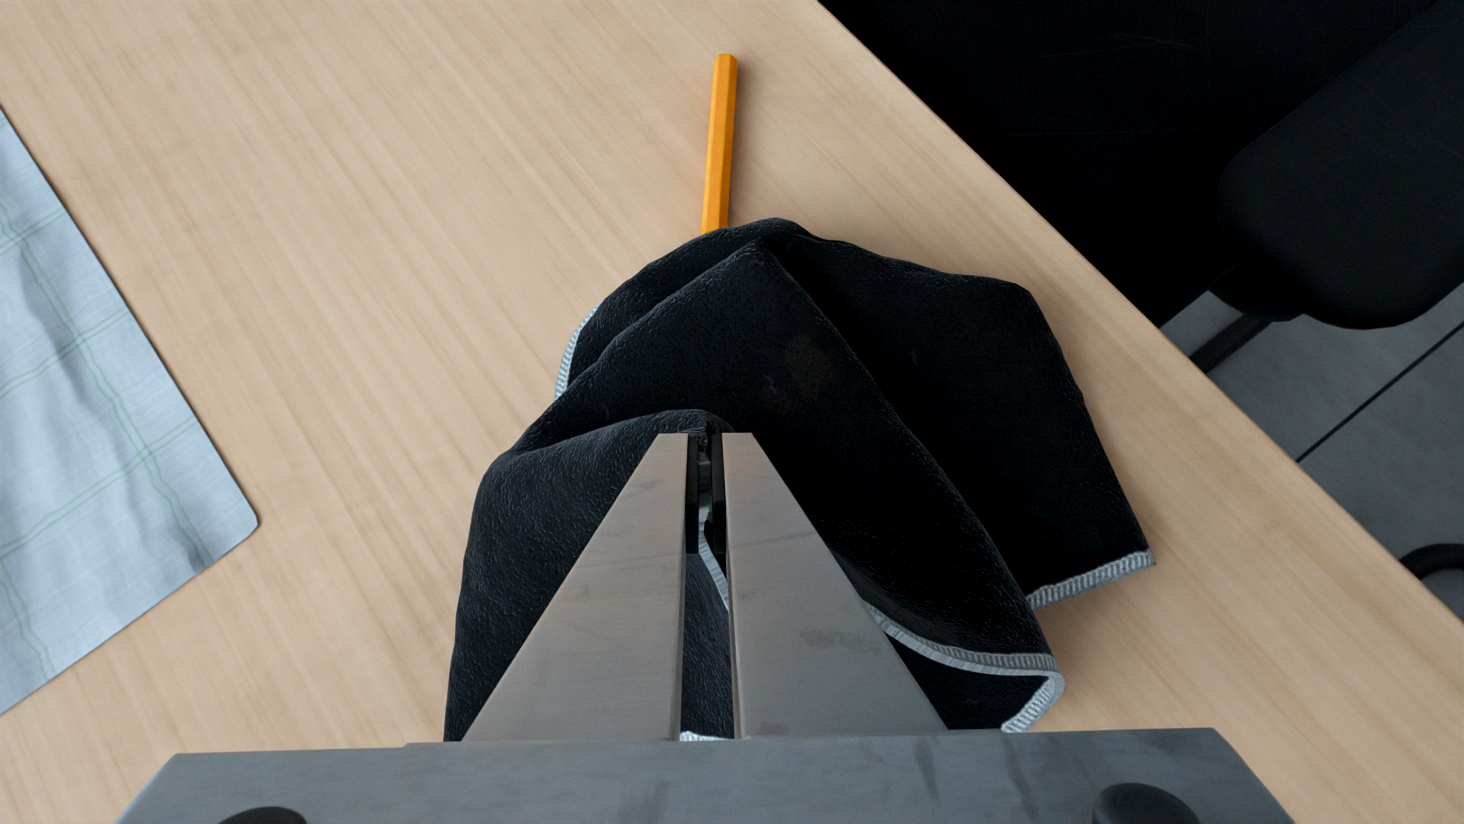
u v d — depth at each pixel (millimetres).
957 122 632
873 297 267
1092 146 614
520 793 62
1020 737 68
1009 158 616
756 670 101
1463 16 394
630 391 261
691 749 66
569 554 228
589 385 263
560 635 108
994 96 637
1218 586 252
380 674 266
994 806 61
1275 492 258
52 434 301
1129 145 611
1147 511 260
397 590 274
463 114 327
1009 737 68
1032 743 67
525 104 326
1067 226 593
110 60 351
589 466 215
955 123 632
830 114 312
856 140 308
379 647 269
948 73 647
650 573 124
